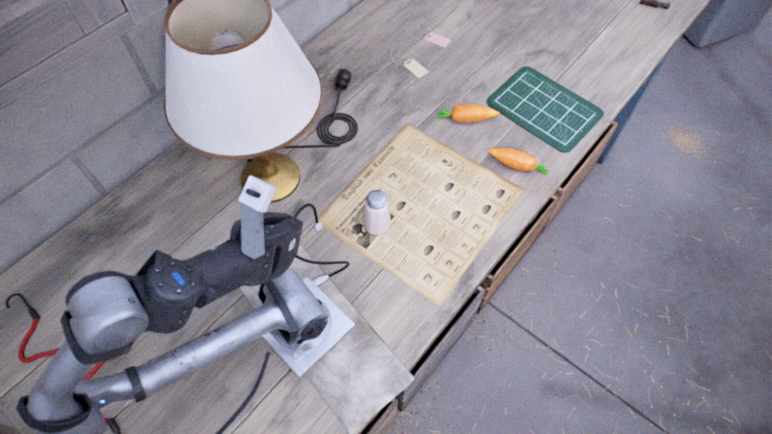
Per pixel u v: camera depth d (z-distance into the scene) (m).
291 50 0.878
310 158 1.226
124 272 1.079
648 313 1.946
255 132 0.879
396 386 0.965
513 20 1.467
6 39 0.649
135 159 1.188
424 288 1.064
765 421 1.761
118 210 1.152
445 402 1.783
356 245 1.112
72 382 0.628
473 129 1.272
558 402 1.785
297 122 0.915
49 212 1.090
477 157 1.230
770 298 1.979
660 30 1.449
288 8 1.298
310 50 1.404
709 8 2.492
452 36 1.434
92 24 0.721
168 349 1.000
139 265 1.087
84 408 0.696
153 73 1.096
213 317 1.032
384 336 1.014
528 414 1.765
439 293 1.059
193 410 0.945
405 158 1.227
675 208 2.174
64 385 0.625
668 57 2.611
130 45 1.021
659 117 2.418
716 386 1.816
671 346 1.885
